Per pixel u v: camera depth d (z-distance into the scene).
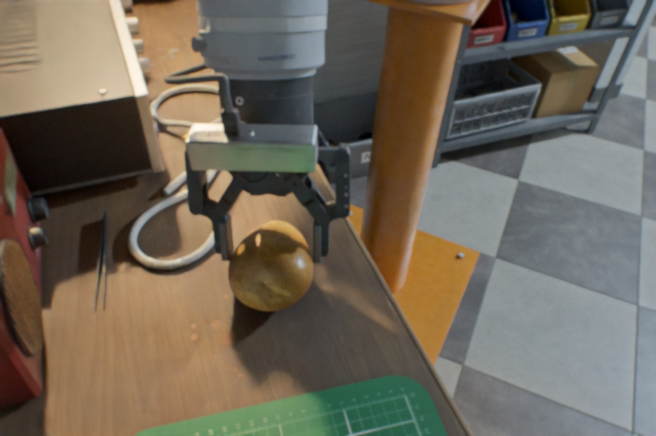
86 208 0.569
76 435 0.399
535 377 1.457
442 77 1.129
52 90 0.527
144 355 0.449
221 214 0.467
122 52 0.589
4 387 0.391
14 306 0.382
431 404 0.423
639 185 2.057
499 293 1.657
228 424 0.405
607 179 2.075
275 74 0.395
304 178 0.456
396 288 1.614
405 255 1.519
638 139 2.274
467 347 1.517
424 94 1.142
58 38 0.603
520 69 2.112
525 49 1.838
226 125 0.373
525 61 2.164
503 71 2.205
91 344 0.454
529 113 2.114
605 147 2.224
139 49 0.694
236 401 0.423
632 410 1.401
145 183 0.601
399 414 0.417
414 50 1.076
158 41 0.837
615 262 1.769
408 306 1.592
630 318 1.610
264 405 0.417
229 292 0.499
